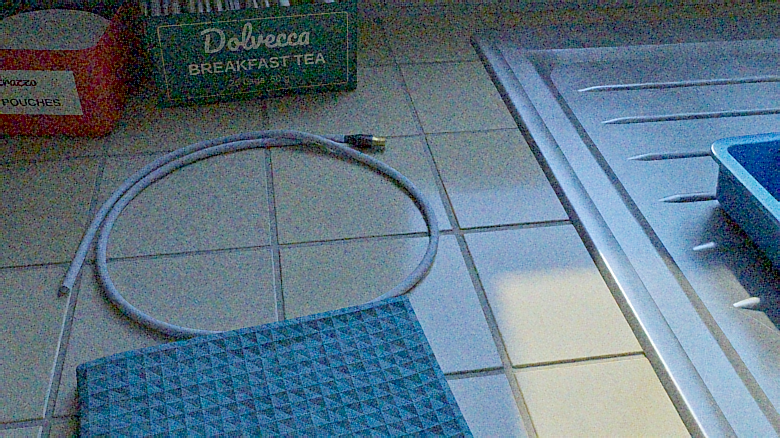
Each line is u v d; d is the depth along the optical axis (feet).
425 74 1.883
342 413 1.046
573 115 1.761
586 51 1.997
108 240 1.365
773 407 1.129
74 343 1.174
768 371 1.186
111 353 1.160
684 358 1.171
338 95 1.791
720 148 1.449
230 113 1.715
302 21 1.674
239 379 1.086
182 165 1.543
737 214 1.436
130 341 1.180
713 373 1.152
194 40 1.639
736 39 2.072
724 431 1.065
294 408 1.050
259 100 1.763
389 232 1.404
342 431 1.023
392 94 1.802
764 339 1.239
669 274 1.323
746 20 2.162
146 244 1.360
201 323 1.214
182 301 1.251
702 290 1.325
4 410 1.074
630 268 1.329
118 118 1.640
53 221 1.401
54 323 1.205
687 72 1.959
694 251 1.406
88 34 1.669
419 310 1.250
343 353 1.130
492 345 1.195
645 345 1.195
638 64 1.985
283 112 1.725
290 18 1.663
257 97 1.759
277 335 1.146
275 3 1.771
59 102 1.553
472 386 1.132
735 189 1.425
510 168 1.575
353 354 1.129
